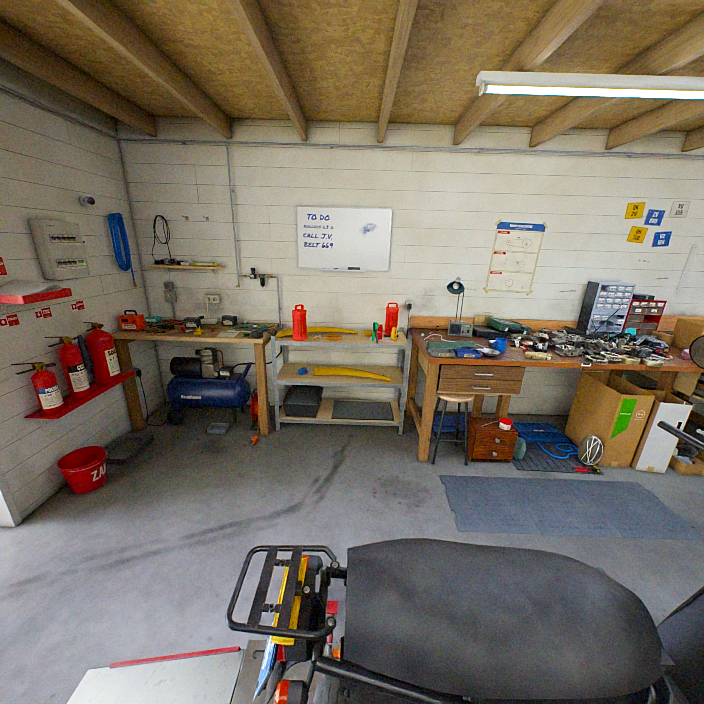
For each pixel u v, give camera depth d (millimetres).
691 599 961
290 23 1410
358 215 2731
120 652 1326
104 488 2188
